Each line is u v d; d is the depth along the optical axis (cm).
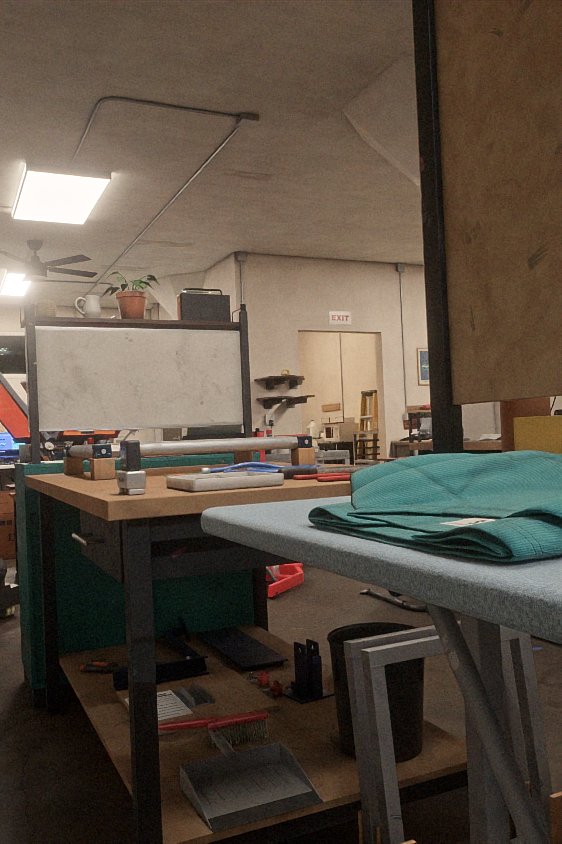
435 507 64.2
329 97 441.1
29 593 271.7
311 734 187.7
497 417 426.7
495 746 64.3
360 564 54.2
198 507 140.5
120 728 197.1
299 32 368.6
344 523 60.8
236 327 316.8
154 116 456.8
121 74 403.0
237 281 797.5
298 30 366.8
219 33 366.4
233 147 510.7
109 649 273.2
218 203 630.6
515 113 100.2
